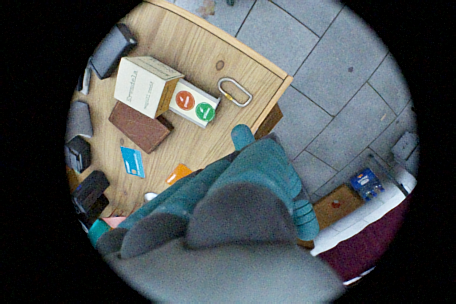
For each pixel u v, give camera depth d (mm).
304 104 976
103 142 334
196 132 303
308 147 1137
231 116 280
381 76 831
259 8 724
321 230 1689
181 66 241
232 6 721
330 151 1140
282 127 1070
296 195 131
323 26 739
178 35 217
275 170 57
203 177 86
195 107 255
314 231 128
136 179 389
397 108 918
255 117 278
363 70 831
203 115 262
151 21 205
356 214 1513
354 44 764
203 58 233
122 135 320
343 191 1289
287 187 56
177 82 236
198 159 338
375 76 837
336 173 1245
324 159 1181
